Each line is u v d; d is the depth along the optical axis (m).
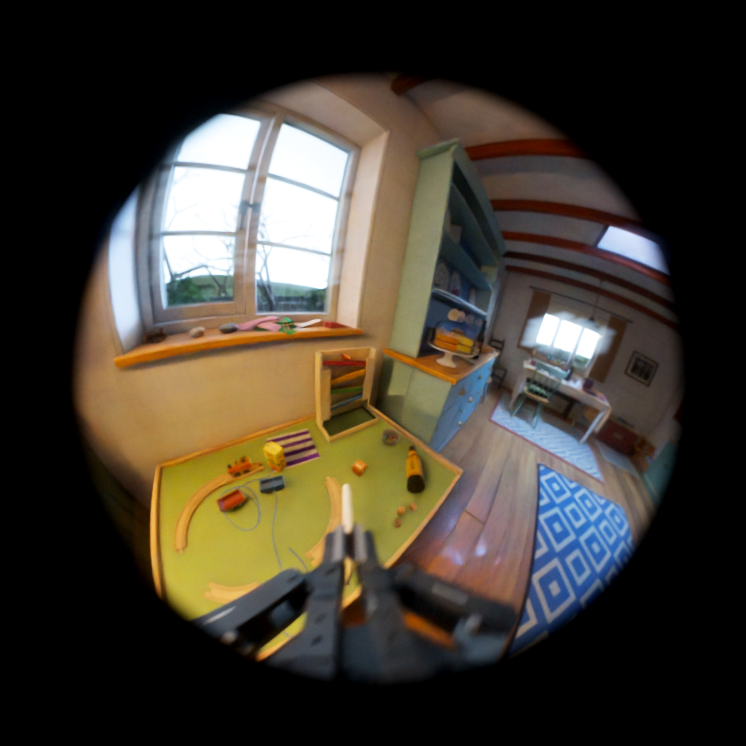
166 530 0.197
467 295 1.596
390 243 0.724
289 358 0.637
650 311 0.826
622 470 1.049
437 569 0.608
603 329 1.741
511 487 1.104
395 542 0.378
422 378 0.874
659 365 0.910
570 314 2.162
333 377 0.725
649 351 1.051
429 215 0.644
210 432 0.488
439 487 0.564
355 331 0.791
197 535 0.239
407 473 0.559
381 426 0.849
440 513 0.925
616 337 1.495
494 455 1.450
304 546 0.328
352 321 0.830
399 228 0.713
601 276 1.101
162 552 0.144
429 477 0.603
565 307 2.184
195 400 0.420
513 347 3.056
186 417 0.406
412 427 0.991
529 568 0.518
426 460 0.682
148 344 0.293
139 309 0.275
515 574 0.511
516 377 3.121
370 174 0.524
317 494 0.479
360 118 0.306
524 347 2.817
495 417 2.102
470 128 0.393
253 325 0.534
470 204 0.849
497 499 1.011
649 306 0.798
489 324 2.932
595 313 1.745
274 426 0.688
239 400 0.544
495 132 0.356
